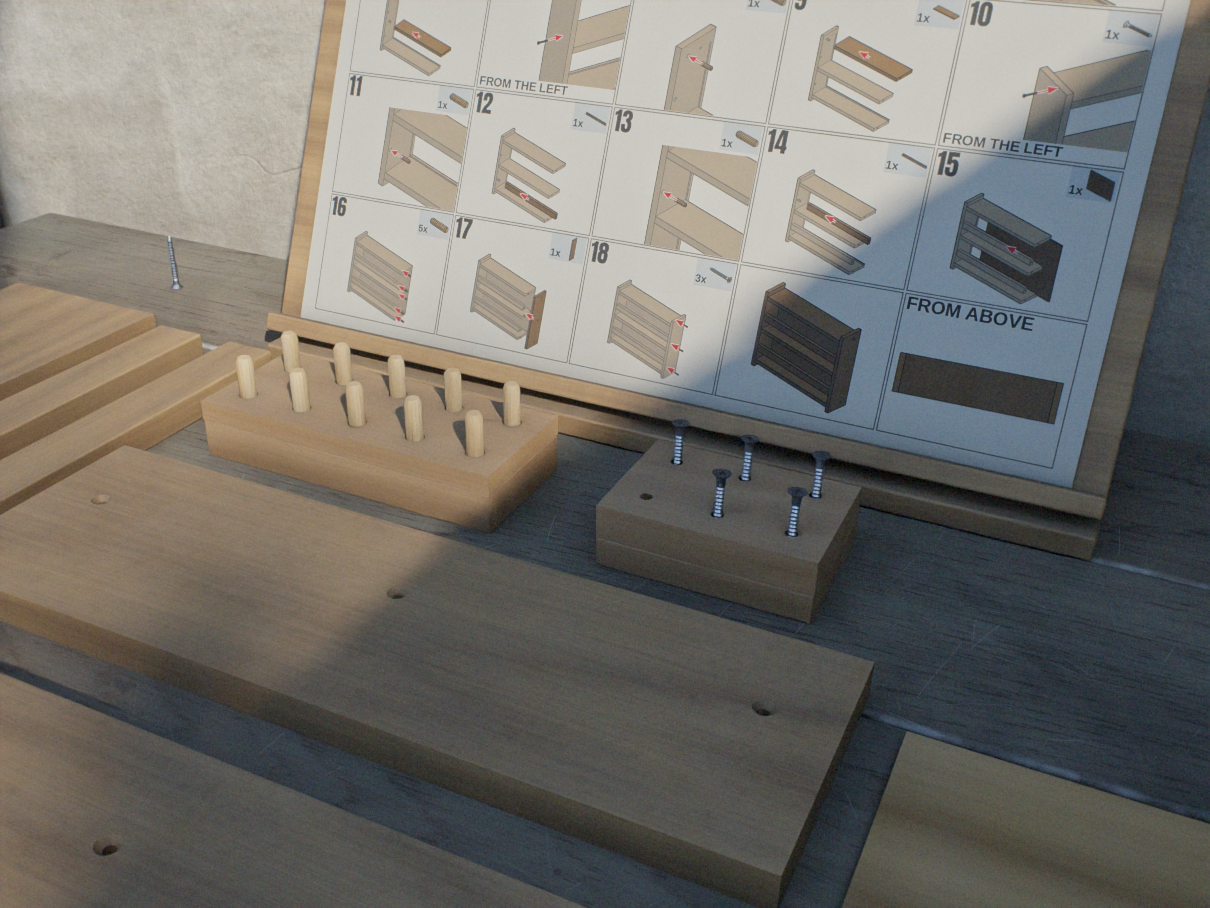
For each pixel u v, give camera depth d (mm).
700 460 536
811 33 560
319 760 408
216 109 843
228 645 436
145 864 346
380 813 387
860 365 561
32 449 561
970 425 544
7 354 654
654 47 590
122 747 388
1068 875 366
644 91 594
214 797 370
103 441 569
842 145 558
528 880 364
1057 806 392
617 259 605
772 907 354
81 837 355
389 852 352
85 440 570
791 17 563
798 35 563
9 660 451
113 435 575
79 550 488
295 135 823
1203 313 621
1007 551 531
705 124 583
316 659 430
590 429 610
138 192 911
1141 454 613
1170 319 629
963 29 534
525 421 566
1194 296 619
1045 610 492
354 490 559
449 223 641
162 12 827
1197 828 384
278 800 369
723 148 580
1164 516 560
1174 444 624
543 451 567
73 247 855
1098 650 470
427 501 542
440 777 395
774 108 569
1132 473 596
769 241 574
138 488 532
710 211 585
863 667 432
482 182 632
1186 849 377
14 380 629
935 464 540
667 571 500
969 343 542
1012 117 528
